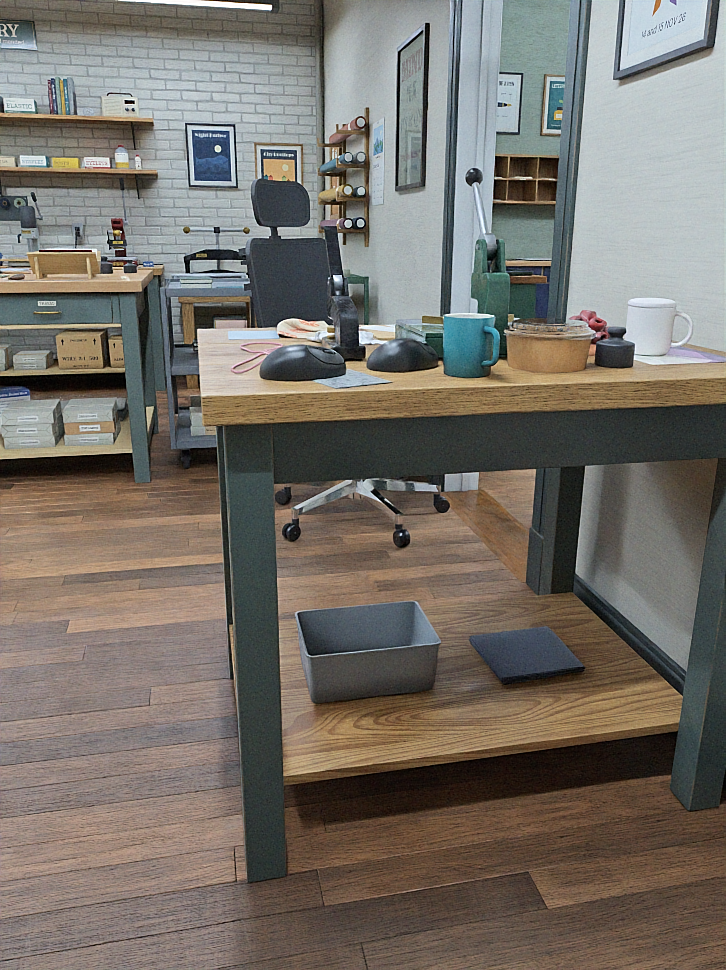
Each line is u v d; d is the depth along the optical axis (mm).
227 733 1784
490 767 1675
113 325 3344
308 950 1245
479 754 1484
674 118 1673
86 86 5517
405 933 1276
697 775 1523
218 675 2017
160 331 5506
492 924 1294
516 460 1254
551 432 1252
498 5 2909
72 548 2822
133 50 5511
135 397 3443
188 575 2606
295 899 1340
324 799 1578
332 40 5388
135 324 3352
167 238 5923
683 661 1757
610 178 1941
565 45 6117
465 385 1155
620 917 1309
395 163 3859
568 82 2081
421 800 1577
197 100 5690
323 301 3218
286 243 3055
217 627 2263
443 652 1822
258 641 1236
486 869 1406
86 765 1674
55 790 1598
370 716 1579
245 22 5608
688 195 1642
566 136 2109
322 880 1380
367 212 4598
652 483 1837
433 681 1662
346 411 1124
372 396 1125
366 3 4351
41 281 3198
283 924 1292
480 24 2915
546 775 1652
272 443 1147
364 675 1615
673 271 1709
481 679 1713
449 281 3186
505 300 1368
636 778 1644
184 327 5590
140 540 2899
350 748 1480
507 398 1171
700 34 1559
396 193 3958
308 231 6125
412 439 1205
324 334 1568
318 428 1168
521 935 1274
